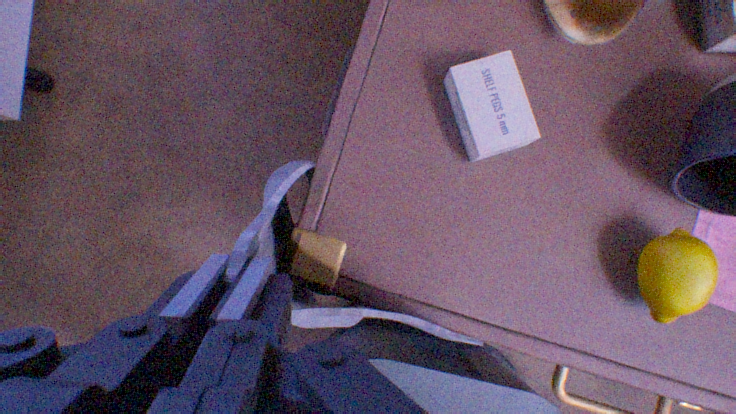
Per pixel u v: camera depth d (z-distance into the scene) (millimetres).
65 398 56
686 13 355
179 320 87
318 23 990
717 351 336
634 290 338
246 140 967
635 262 340
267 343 81
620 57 351
